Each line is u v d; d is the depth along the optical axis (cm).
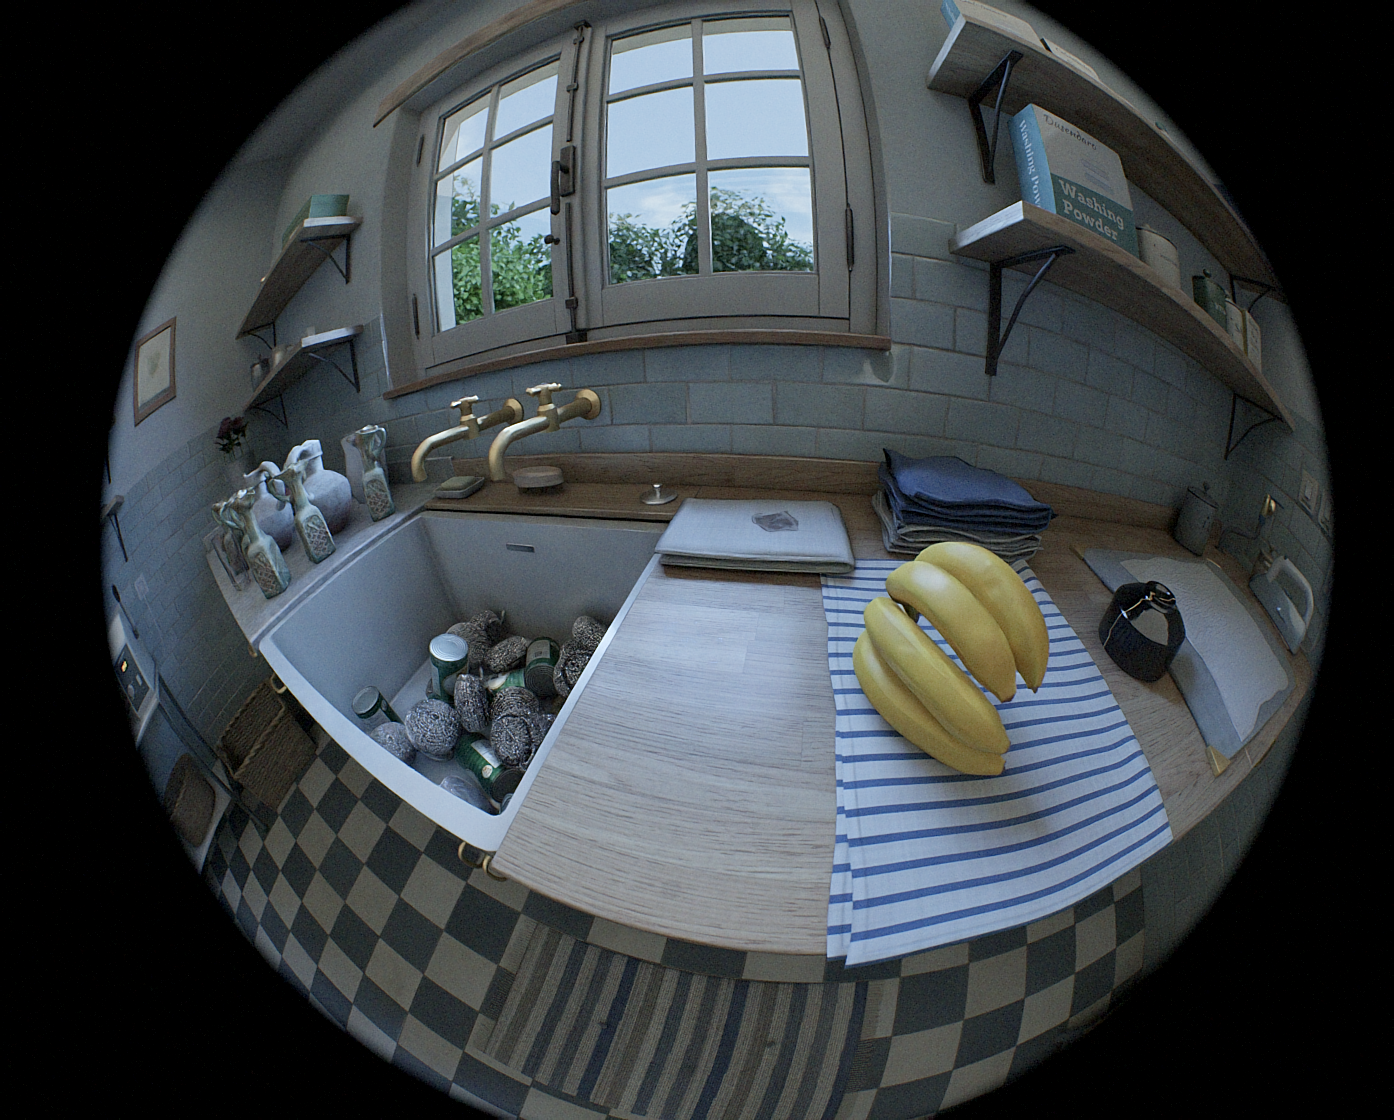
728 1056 26.9
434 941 41.9
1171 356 33.1
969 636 19.8
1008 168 30.3
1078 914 33.3
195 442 41.2
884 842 17.4
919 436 59.5
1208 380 29.0
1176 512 45.7
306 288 59.5
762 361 59.0
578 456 71.4
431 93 29.8
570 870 16.6
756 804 21.2
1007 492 42.9
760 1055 26.7
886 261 48.6
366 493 60.4
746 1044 30.3
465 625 64.5
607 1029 32.3
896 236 43.8
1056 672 26.3
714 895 15.8
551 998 37.9
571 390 67.4
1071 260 25.8
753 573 44.8
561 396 68.2
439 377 66.9
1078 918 32.0
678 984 47.4
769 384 60.6
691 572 45.4
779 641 34.9
